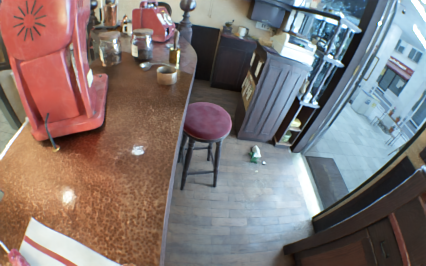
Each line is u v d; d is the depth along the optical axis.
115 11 1.032
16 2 0.079
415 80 2.279
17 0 0.078
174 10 1.928
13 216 0.136
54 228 0.170
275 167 1.730
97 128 0.352
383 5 0.670
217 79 2.495
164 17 0.851
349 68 1.134
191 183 1.407
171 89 0.535
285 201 1.448
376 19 0.775
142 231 0.228
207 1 1.867
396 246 0.341
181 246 1.011
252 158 1.757
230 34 2.081
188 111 0.998
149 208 0.260
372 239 0.475
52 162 0.252
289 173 1.706
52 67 0.207
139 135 0.370
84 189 0.243
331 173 1.816
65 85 0.248
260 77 1.348
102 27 1.071
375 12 0.736
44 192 0.203
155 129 0.395
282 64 1.256
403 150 0.619
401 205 0.372
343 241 0.638
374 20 0.786
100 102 0.364
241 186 1.487
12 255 0.082
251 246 1.101
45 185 0.213
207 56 2.482
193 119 0.951
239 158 1.722
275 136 1.963
